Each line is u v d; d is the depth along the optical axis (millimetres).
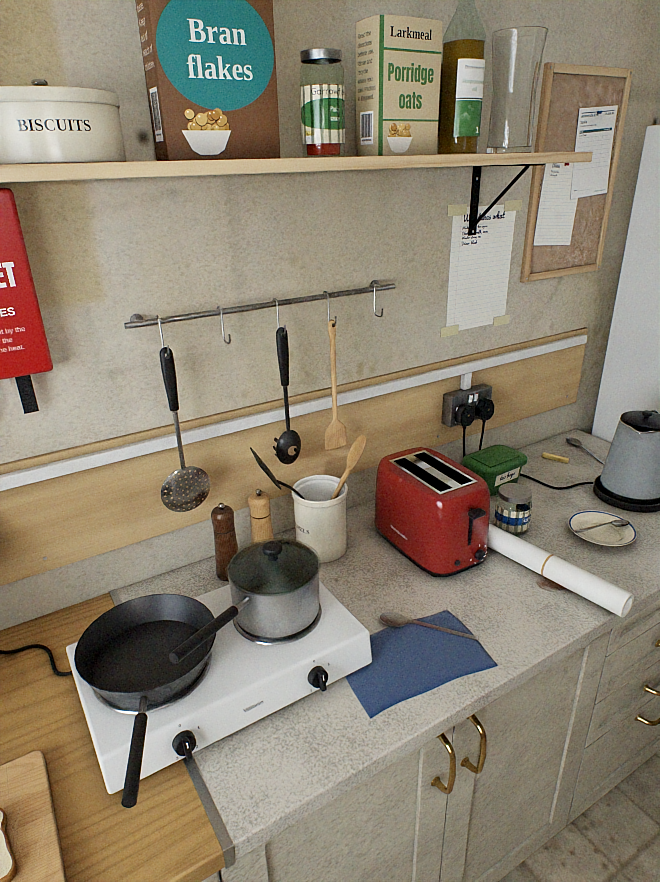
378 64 1021
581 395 1931
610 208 1685
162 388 1176
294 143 1142
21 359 987
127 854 781
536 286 1638
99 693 888
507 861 1432
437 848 1206
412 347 1480
